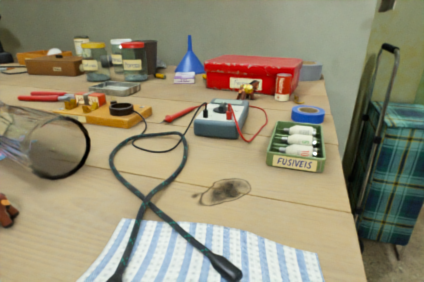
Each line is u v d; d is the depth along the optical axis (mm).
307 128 442
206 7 1014
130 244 240
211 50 1070
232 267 214
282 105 637
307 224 275
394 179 1138
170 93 733
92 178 352
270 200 311
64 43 1257
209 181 346
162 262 231
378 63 1251
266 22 974
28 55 1115
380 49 1216
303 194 321
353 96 983
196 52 1091
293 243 252
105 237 258
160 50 1132
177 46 1104
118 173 351
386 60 1305
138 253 240
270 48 1003
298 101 667
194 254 239
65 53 1173
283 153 368
